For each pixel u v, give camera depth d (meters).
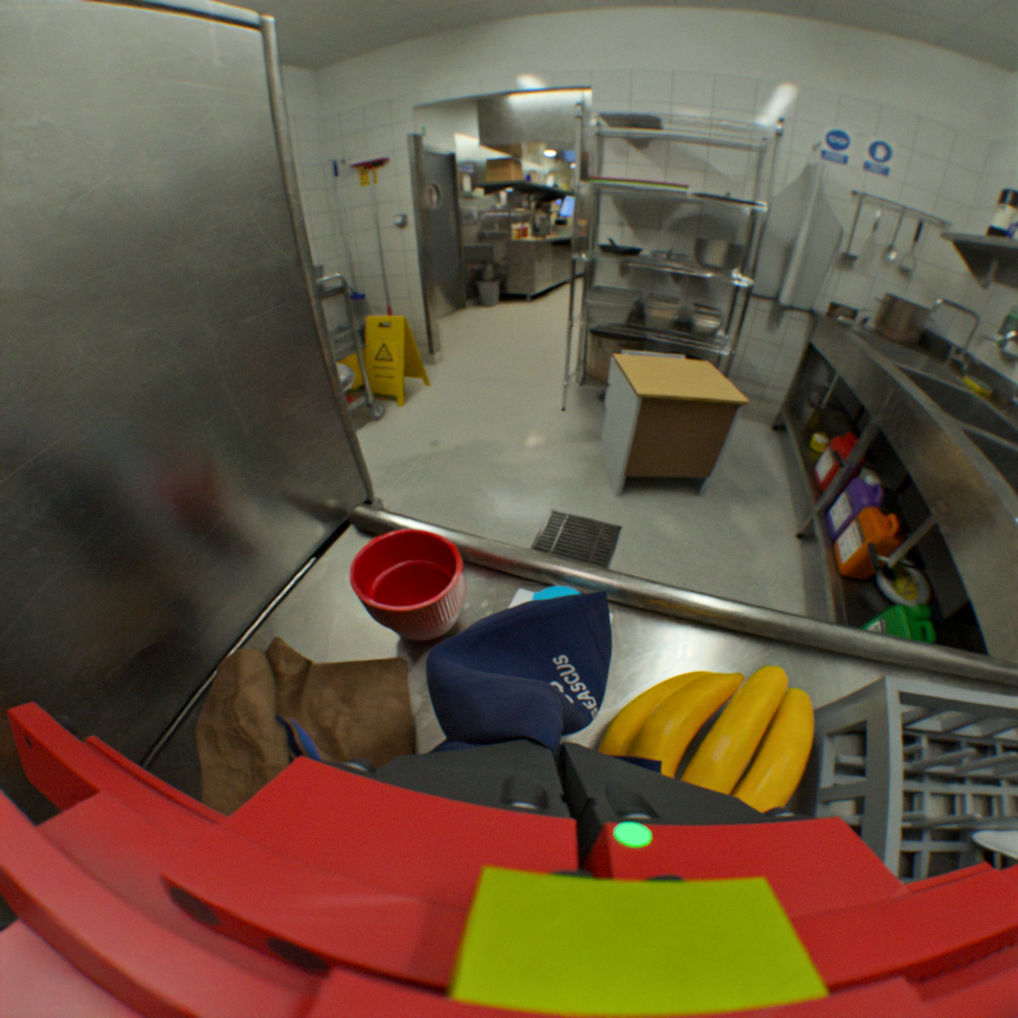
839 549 1.171
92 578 0.191
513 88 1.241
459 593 0.300
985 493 0.484
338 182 1.864
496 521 1.651
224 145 0.153
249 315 0.252
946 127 0.591
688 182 1.408
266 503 0.340
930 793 0.180
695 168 1.335
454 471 1.904
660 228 1.665
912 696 0.187
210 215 0.179
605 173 1.520
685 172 1.371
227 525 0.302
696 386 1.397
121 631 0.215
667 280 1.882
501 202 4.021
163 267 0.171
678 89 1.025
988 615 0.430
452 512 1.693
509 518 1.664
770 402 2.159
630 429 1.478
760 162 1.161
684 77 0.963
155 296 0.177
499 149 2.690
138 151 0.111
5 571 0.132
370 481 0.490
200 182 0.158
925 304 1.273
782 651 0.321
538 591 0.392
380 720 0.277
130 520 0.214
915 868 0.132
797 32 0.576
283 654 0.270
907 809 0.177
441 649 0.190
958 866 0.120
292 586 0.400
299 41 0.882
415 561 0.350
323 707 0.286
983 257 0.778
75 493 0.171
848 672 0.292
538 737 0.097
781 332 1.817
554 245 4.369
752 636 0.338
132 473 0.208
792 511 1.659
